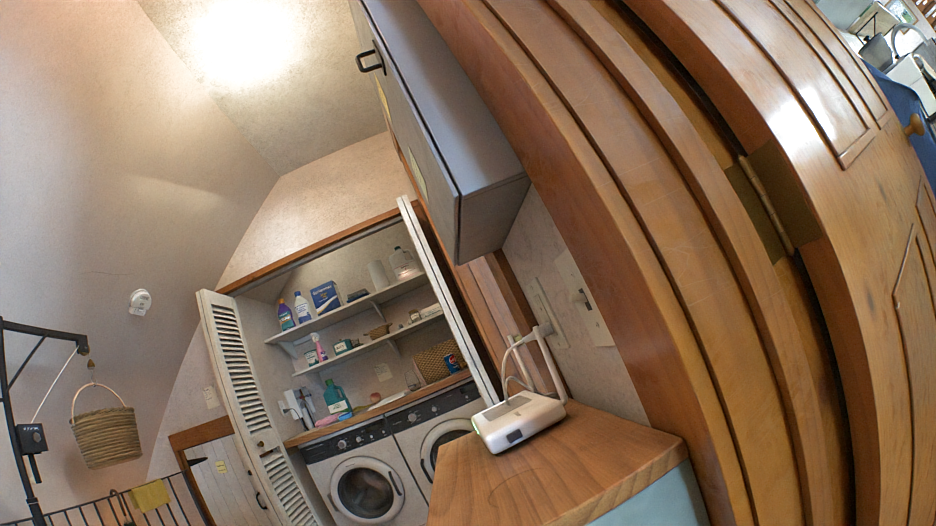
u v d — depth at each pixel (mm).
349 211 1945
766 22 271
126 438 644
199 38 912
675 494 208
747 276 201
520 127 297
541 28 263
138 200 1041
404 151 607
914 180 270
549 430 398
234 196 1658
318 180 1989
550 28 264
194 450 1495
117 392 1135
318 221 1921
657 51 275
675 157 230
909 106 324
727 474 179
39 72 383
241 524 1401
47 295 669
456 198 331
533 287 516
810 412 175
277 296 2554
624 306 252
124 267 1067
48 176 572
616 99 245
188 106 1099
